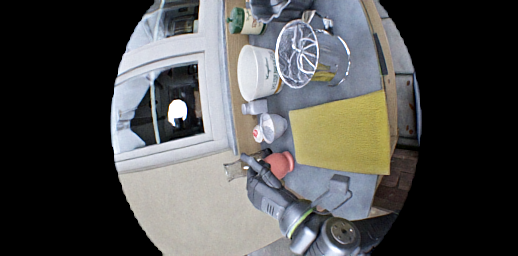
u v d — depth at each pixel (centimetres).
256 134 59.4
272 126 43.4
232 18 44.0
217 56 73.9
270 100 55.0
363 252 10.1
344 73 25.6
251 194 22.6
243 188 78.5
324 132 33.6
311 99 37.0
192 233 62.1
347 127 27.5
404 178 38.2
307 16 20.8
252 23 44.6
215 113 75.8
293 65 30.4
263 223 86.9
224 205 72.9
